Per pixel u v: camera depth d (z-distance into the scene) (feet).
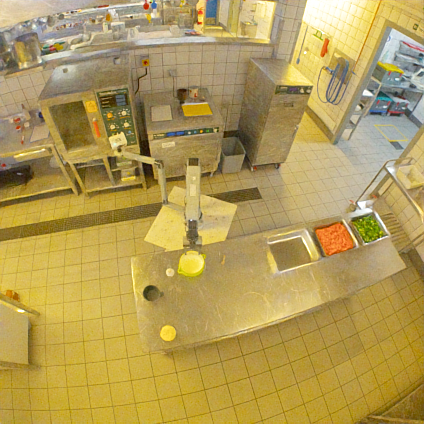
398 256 5.444
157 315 4.330
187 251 4.916
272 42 8.498
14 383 4.984
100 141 7.102
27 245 7.768
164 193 5.482
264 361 6.315
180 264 4.754
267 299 4.681
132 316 6.822
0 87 6.739
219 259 5.146
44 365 5.524
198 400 5.557
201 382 5.866
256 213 9.506
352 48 9.596
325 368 6.190
